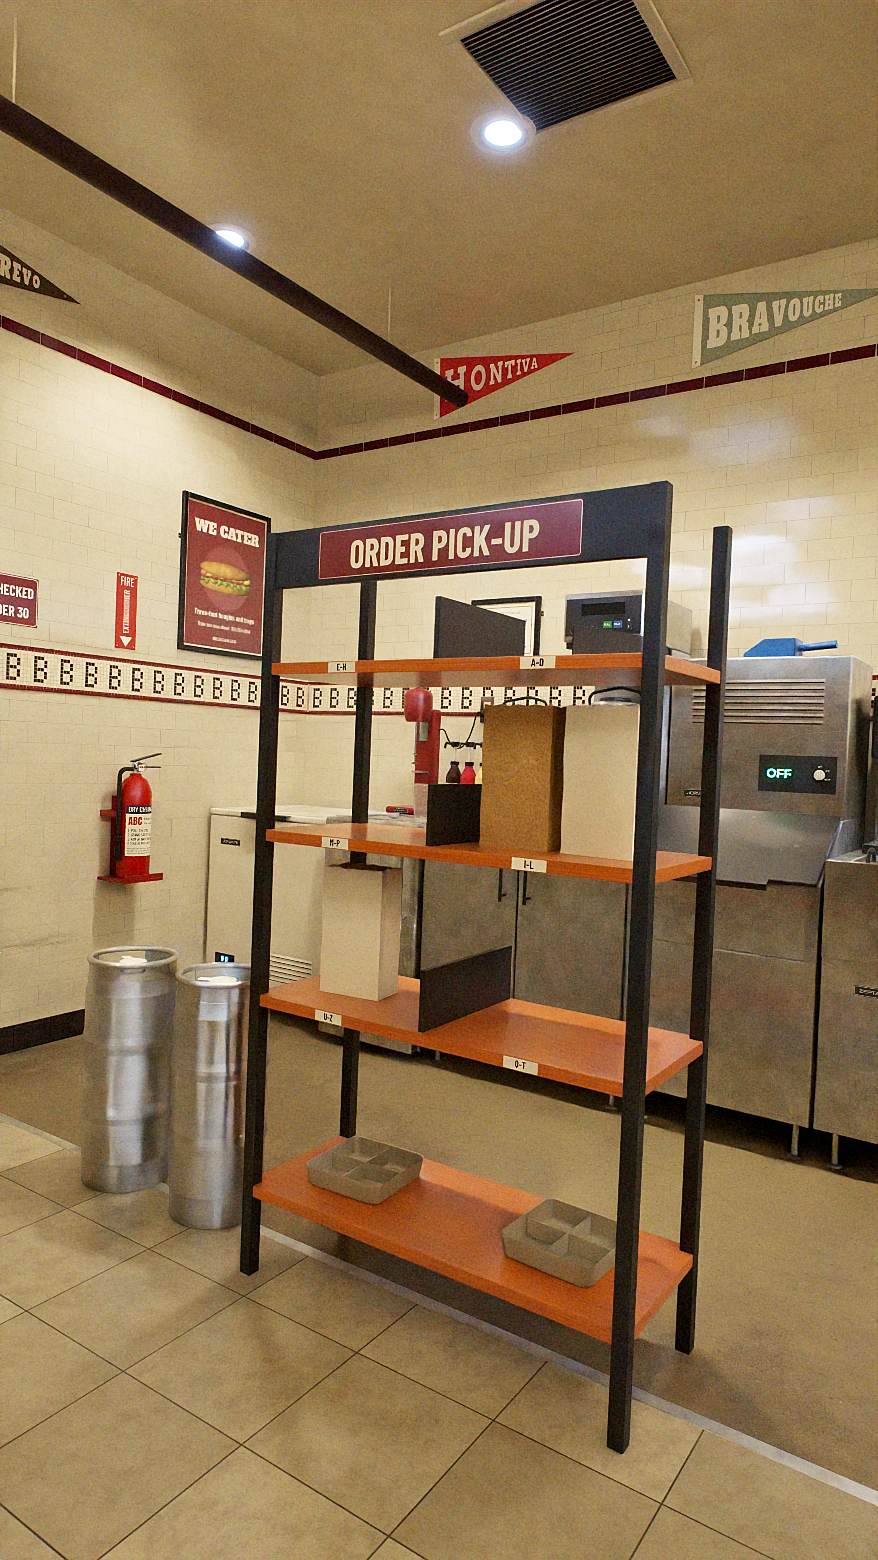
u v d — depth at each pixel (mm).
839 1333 1944
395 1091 3228
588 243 3370
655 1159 2760
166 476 3931
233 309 3990
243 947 4062
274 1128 2873
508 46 2448
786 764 3051
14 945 3460
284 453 4500
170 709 4005
